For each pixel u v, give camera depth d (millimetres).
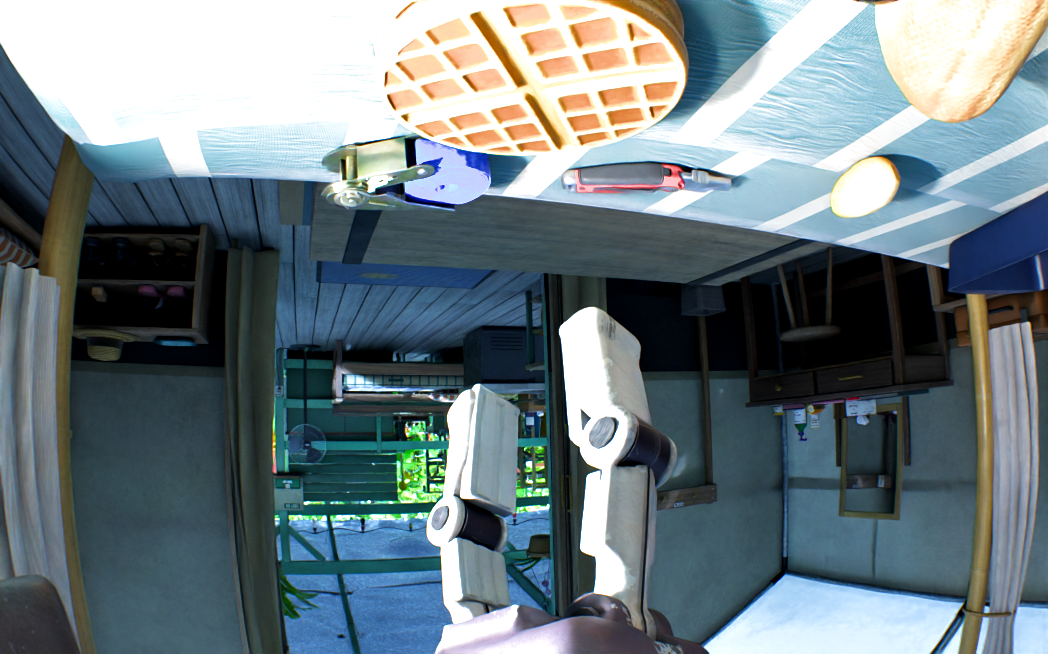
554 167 526
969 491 2159
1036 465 862
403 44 271
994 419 981
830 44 317
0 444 325
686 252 1211
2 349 339
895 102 376
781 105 401
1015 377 928
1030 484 868
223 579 2241
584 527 107
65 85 286
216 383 2378
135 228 2093
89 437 2106
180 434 2287
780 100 394
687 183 530
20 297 372
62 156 477
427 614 4991
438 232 1044
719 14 301
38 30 221
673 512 3077
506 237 1088
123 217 1967
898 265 2678
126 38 265
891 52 232
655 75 310
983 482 978
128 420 2199
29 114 1102
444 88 319
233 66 324
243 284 2209
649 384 3136
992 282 729
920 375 2189
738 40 325
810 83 367
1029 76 293
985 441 989
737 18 303
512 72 307
